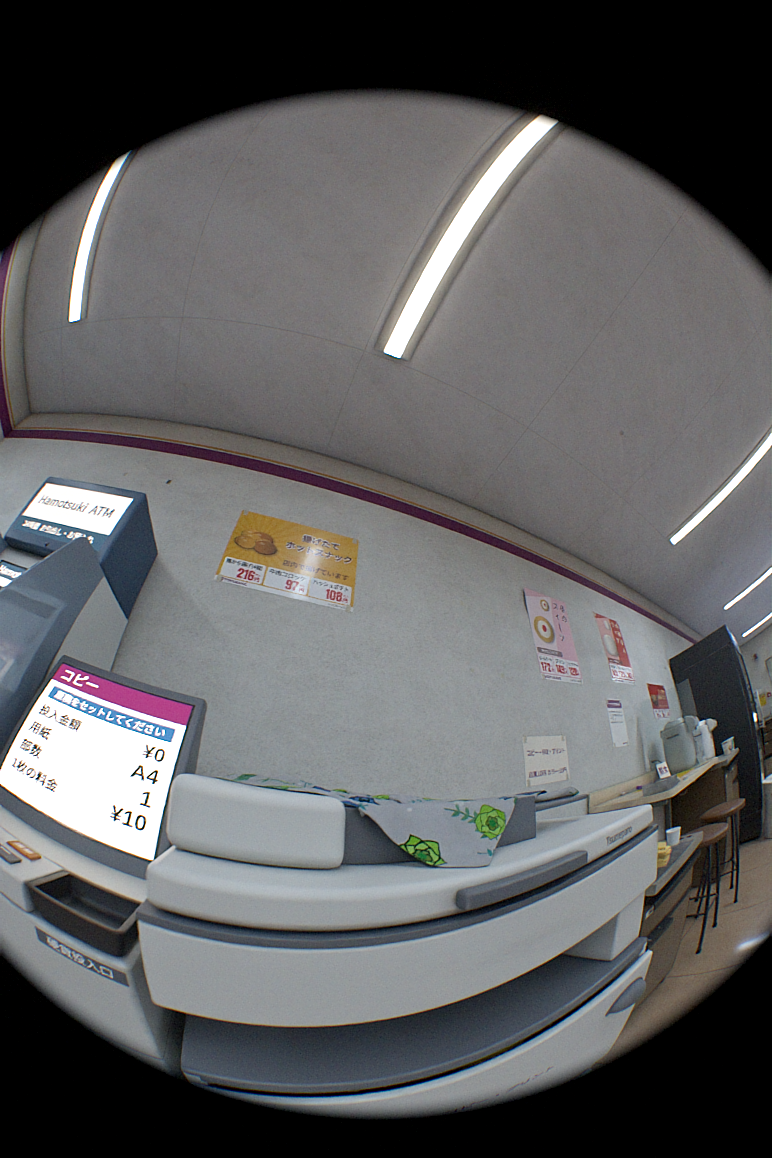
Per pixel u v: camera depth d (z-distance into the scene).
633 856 0.231
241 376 1.217
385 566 1.359
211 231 0.536
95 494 0.671
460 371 1.207
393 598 1.286
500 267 0.741
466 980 0.124
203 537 1.098
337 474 1.576
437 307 0.953
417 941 0.144
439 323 1.017
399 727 1.014
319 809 0.233
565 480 1.654
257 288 0.848
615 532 1.944
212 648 0.915
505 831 0.302
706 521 1.654
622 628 1.993
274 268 0.776
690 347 0.698
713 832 0.540
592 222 0.374
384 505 1.573
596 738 1.320
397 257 0.761
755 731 1.069
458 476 1.723
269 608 1.062
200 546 1.074
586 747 1.265
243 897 0.134
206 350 1.067
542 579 1.807
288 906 0.141
